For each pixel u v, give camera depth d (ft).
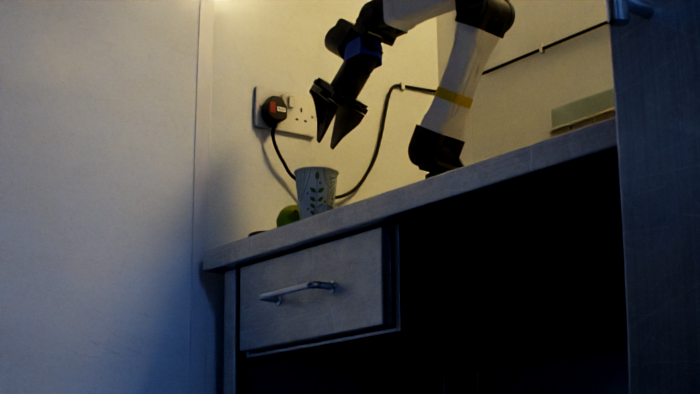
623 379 7.391
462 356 7.323
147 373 7.387
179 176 7.810
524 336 6.729
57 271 7.175
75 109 7.464
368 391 8.333
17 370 6.891
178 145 7.852
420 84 9.192
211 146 7.998
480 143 8.815
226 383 7.420
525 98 8.494
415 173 8.981
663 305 3.651
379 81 8.960
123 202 7.534
